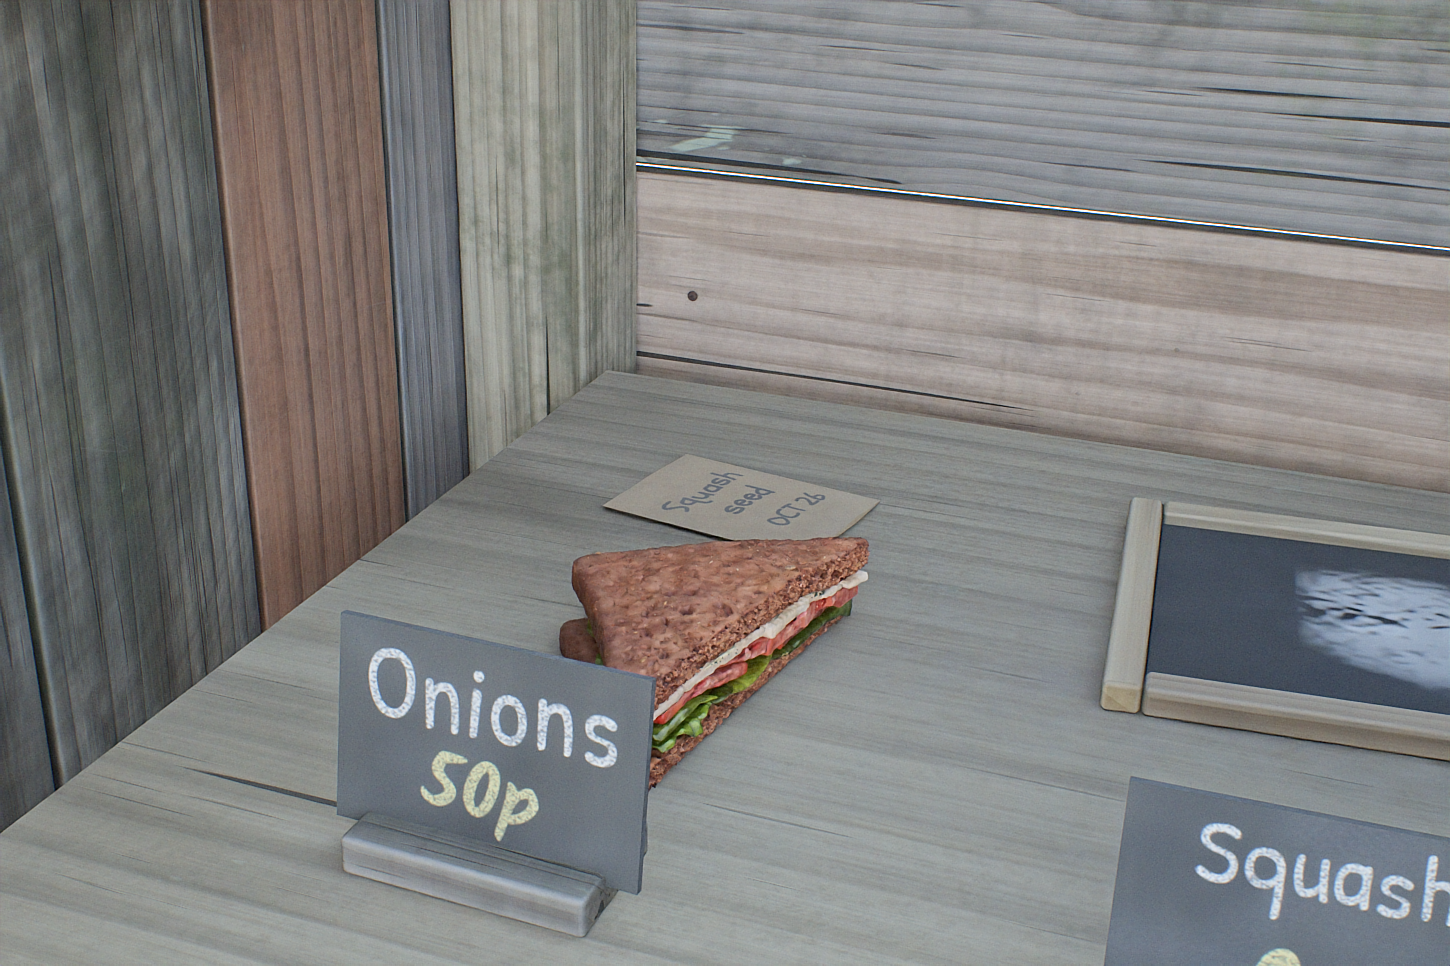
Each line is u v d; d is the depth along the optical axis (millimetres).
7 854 523
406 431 921
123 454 704
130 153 679
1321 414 880
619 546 726
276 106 765
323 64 794
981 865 526
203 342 742
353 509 881
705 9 917
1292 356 874
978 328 928
